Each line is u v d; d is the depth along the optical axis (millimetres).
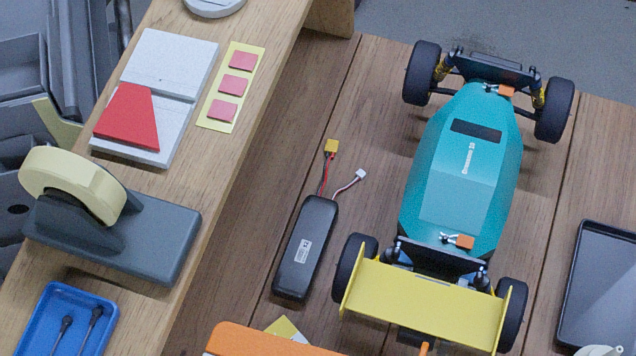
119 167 760
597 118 1112
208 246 1046
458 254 841
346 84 1152
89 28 1423
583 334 969
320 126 1122
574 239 1030
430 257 865
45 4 1152
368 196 1070
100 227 672
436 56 1010
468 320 801
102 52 1648
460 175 871
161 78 790
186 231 705
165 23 837
